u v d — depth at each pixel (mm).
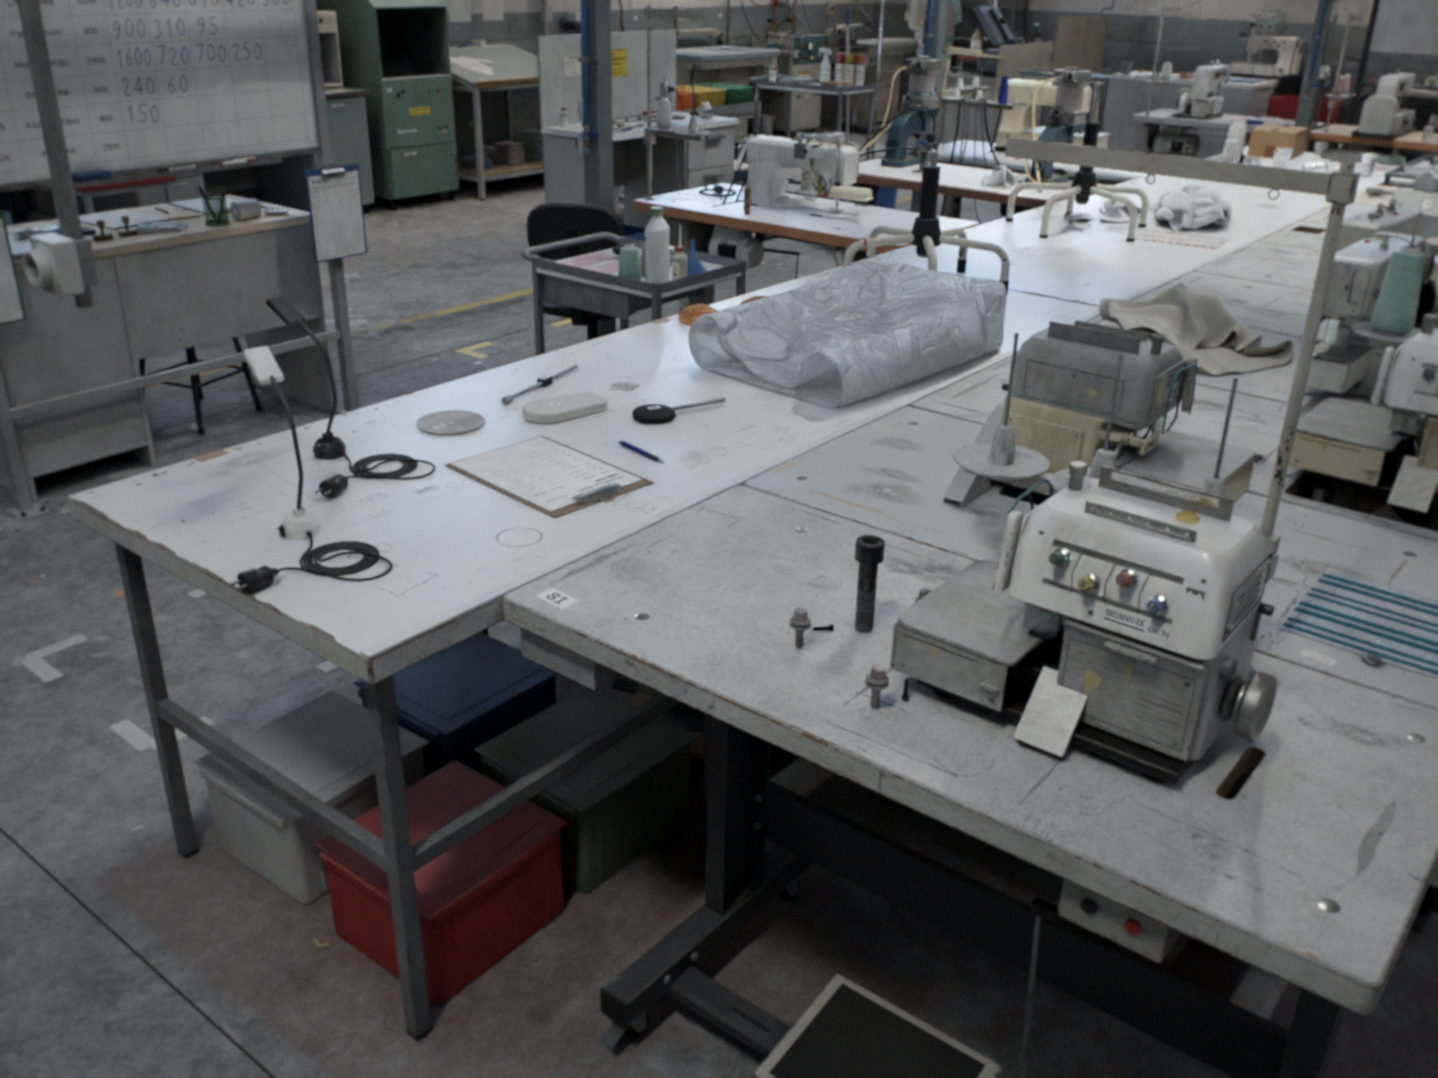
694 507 2135
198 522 2072
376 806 2309
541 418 2524
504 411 2596
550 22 10120
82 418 4095
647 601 1823
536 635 1837
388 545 2005
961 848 2549
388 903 2098
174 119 4002
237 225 4348
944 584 1658
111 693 3016
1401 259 2413
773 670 1654
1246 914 1244
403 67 8916
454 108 9623
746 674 1643
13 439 3877
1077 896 1369
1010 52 10535
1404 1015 2158
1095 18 11653
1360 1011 1174
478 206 8811
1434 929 2354
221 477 2248
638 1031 2069
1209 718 1418
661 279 3652
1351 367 2592
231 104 4137
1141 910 1294
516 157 9397
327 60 8276
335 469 2292
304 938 2283
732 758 2125
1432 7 8350
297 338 4842
